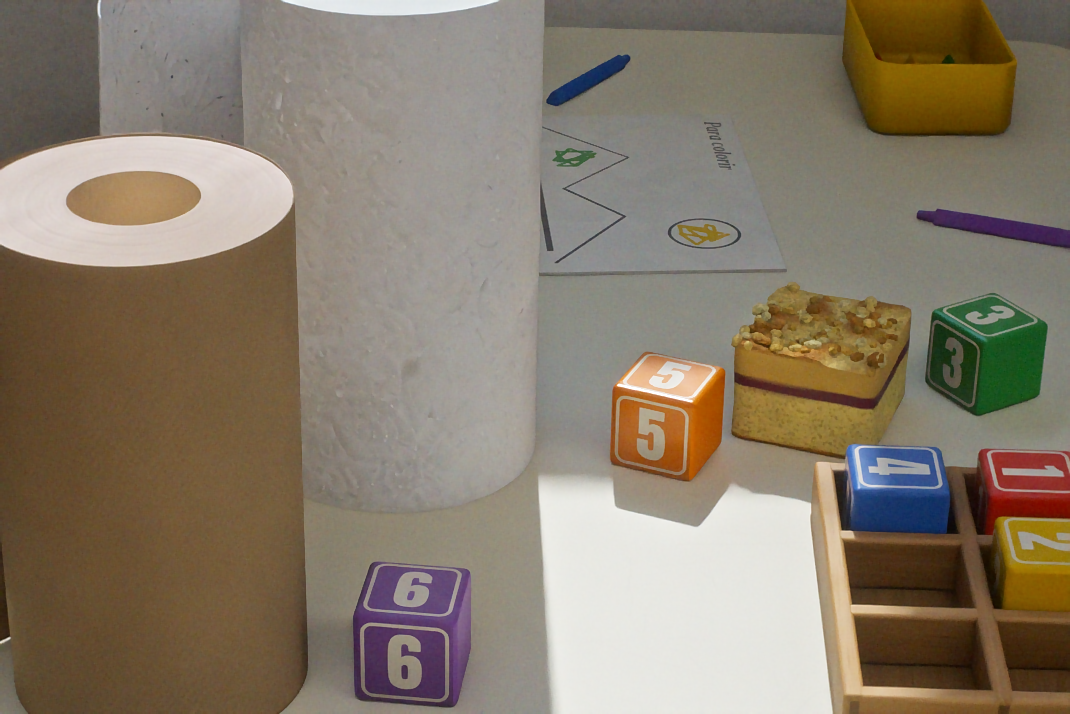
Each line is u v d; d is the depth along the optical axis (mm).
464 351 1077
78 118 1727
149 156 939
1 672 995
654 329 1263
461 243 1053
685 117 1501
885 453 1064
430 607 968
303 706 979
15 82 1716
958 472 1083
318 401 1087
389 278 1052
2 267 873
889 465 1056
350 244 1047
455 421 1091
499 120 1040
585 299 1291
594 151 1454
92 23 1695
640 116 1501
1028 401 1203
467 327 1073
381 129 1021
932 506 1040
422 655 968
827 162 1450
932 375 1209
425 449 1092
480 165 1042
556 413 1186
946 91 1472
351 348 1069
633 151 1454
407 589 979
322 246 1052
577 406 1192
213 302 874
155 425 886
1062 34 1673
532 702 983
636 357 1236
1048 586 991
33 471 905
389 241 1044
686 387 1126
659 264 1324
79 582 918
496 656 1010
